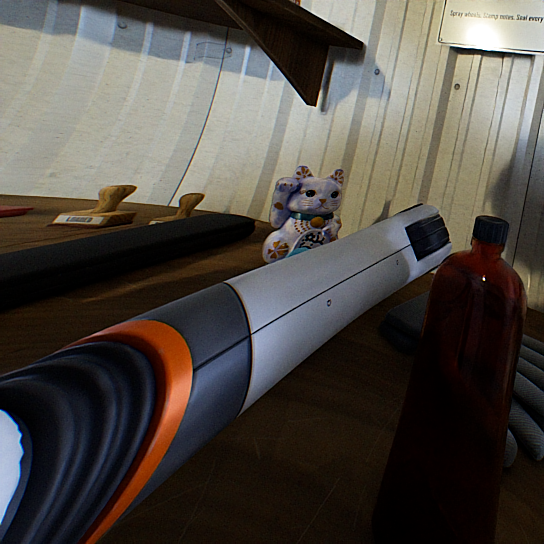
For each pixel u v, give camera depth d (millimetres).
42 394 185
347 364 398
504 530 297
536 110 662
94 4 1021
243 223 696
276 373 225
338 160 796
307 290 237
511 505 308
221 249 663
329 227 617
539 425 364
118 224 779
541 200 653
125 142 990
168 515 309
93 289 563
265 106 906
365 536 285
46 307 537
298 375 384
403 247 329
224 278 564
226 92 944
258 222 819
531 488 320
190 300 216
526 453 341
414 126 764
